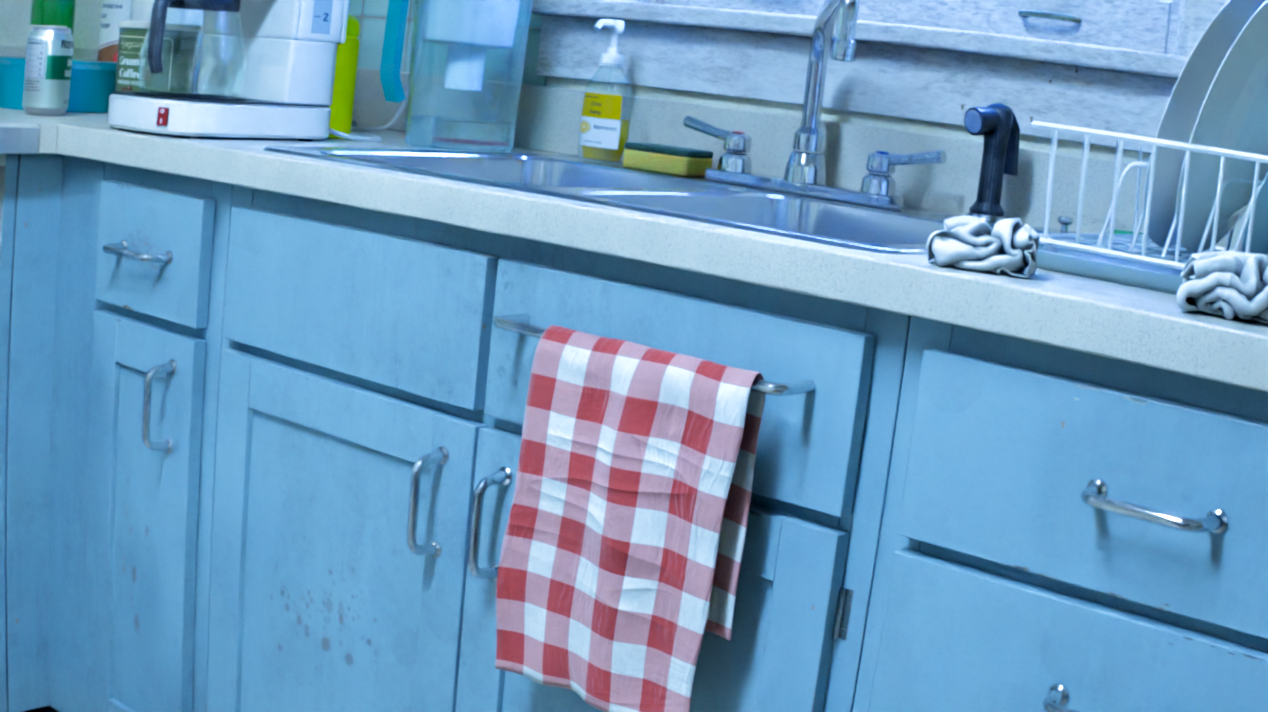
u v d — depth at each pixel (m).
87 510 2.025
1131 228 1.732
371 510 1.685
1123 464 1.159
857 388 1.298
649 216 1.404
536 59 2.271
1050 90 1.783
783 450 1.347
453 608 1.609
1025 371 1.206
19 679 2.134
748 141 1.949
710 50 2.071
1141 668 1.162
